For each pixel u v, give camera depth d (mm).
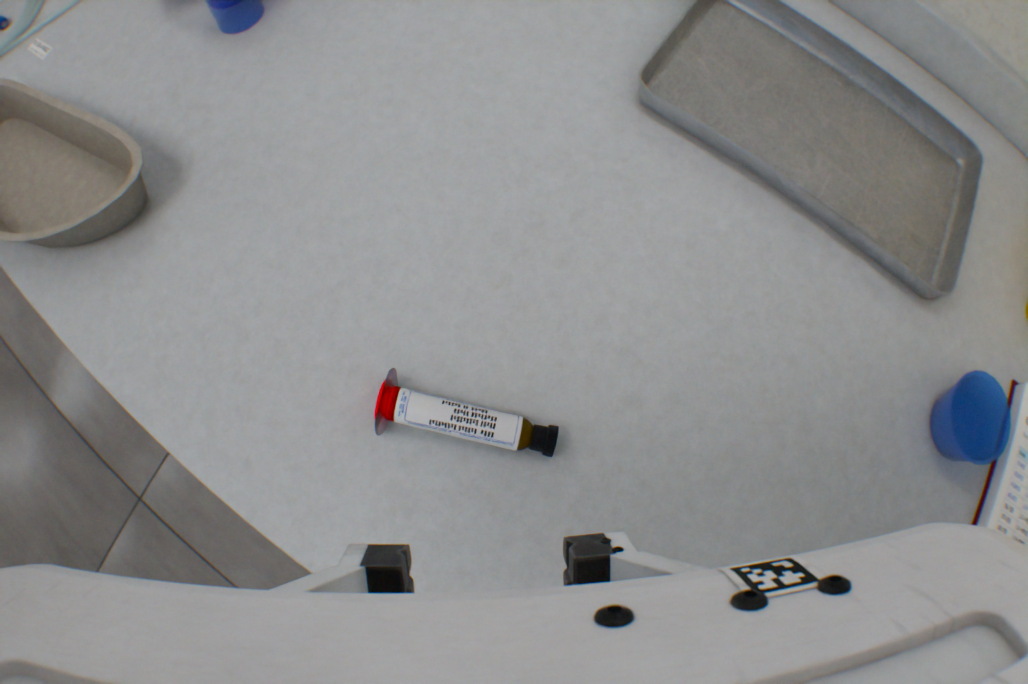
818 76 433
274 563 1153
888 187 408
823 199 401
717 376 364
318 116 402
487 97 410
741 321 374
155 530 1152
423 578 326
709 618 85
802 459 352
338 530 331
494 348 363
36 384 1220
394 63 416
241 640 79
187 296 364
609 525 338
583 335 367
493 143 400
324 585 119
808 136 415
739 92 422
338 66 415
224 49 419
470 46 423
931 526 104
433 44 422
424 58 418
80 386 1225
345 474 340
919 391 366
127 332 356
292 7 431
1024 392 353
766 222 394
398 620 89
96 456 1185
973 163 407
